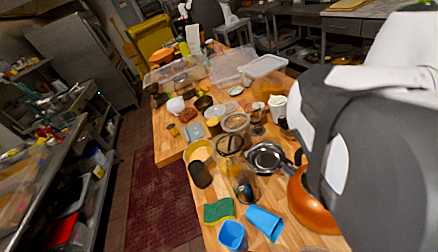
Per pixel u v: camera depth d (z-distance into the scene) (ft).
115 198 6.860
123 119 11.826
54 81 9.300
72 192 5.411
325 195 0.291
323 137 0.292
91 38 9.553
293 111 0.658
